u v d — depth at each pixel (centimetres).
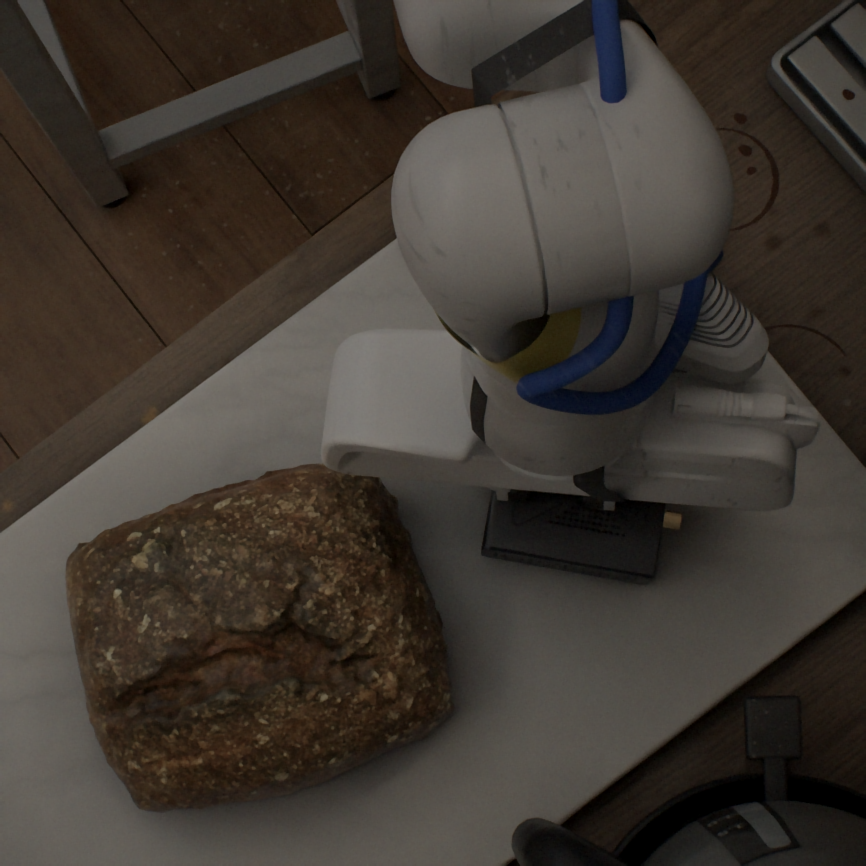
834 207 100.0
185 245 196.1
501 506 91.7
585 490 82.0
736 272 99.8
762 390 79.7
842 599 93.8
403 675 89.1
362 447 81.3
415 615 90.0
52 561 97.4
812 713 95.6
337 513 90.0
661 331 77.2
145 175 197.7
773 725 91.6
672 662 93.9
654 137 59.9
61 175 198.5
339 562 88.7
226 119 185.7
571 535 91.2
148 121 184.5
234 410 98.0
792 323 99.1
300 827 94.0
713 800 93.4
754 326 76.8
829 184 100.3
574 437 74.0
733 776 94.1
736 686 93.6
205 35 199.9
